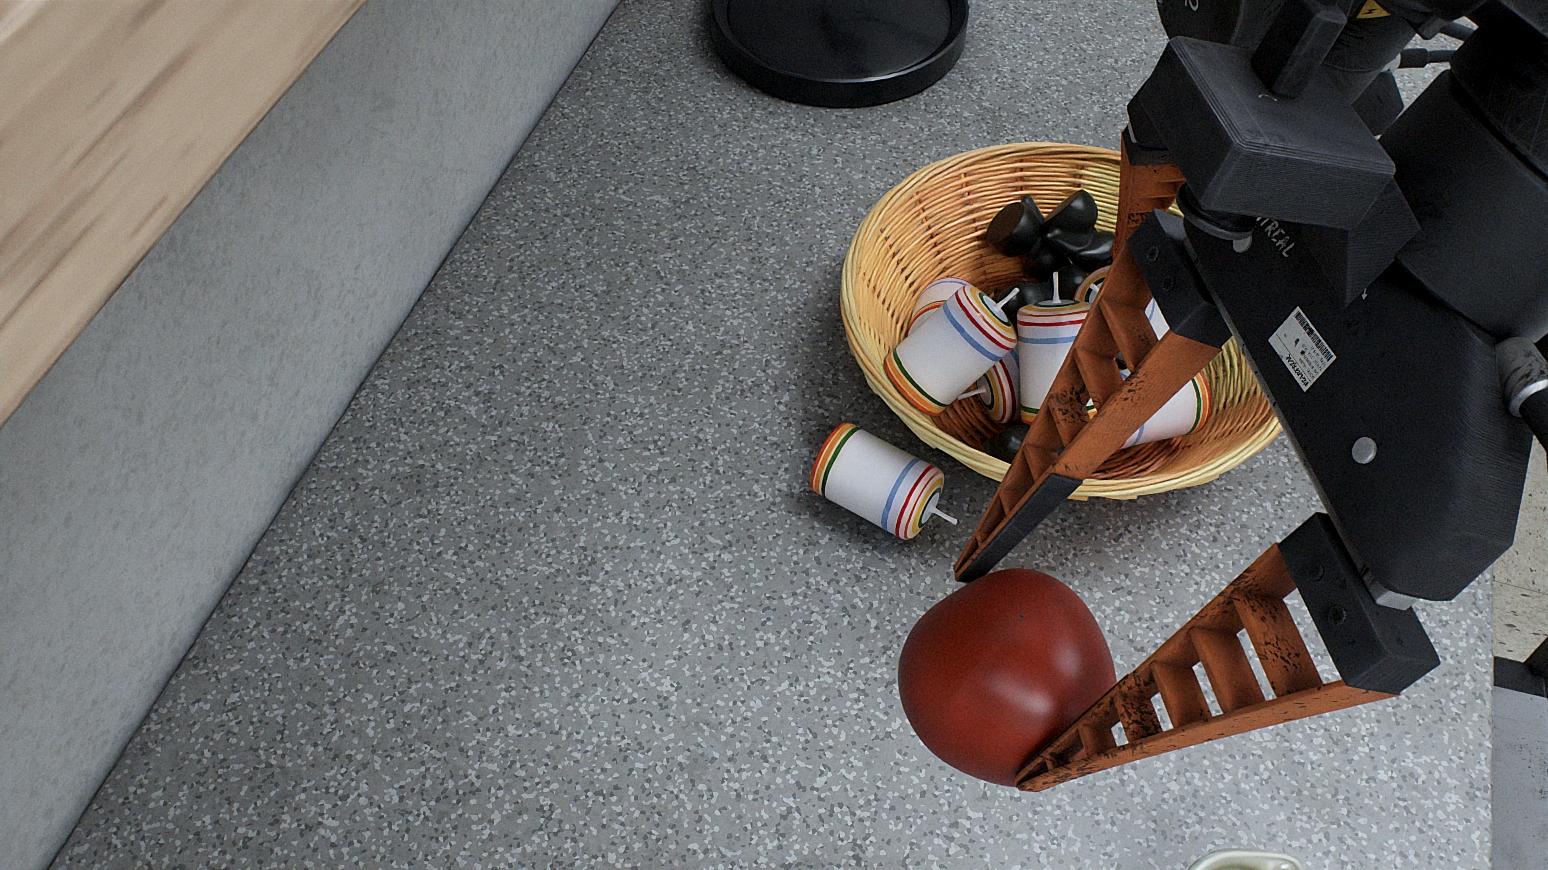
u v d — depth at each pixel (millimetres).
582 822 583
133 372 559
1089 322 374
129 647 603
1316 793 590
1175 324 340
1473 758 600
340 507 685
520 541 673
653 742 606
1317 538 286
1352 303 286
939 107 883
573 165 847
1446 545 259
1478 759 599
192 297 586
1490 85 248
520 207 823
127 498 576
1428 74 910
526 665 630
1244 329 313
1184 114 244
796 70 883
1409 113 270
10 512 508
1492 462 260
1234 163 231
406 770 597
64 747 573
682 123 873
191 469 617
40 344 71
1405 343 272
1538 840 1175
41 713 553
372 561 665
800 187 834
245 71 83
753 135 865
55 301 72
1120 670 628
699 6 953
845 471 657
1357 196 241
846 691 622
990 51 921
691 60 914
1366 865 570
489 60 804
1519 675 1389
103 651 585
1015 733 365
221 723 611
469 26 769
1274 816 584
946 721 373
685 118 876
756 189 833
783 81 874
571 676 627
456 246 803
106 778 608
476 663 631
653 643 637
